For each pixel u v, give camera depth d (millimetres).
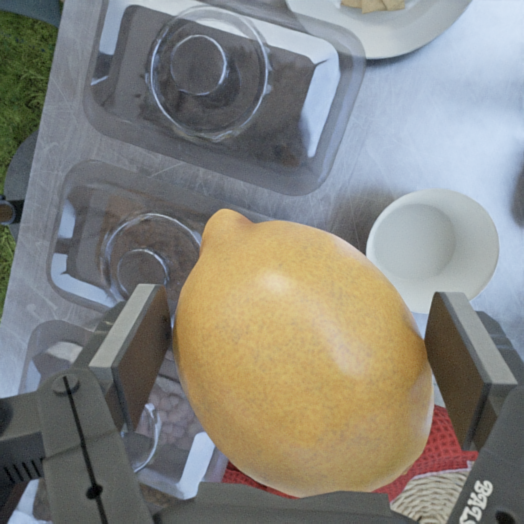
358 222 344
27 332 404
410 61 319
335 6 315
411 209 333
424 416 118
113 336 104
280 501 68
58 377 88
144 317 111
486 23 307
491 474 64
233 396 111
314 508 67
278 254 118
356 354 107
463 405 98
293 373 106
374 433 108
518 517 58
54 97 360
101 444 70
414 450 118
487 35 309
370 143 333
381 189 338
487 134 320
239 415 111
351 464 110
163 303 127
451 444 298
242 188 352
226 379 111
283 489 123
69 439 77
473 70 314
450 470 361
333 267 117
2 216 889
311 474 111
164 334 128
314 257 117
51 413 82
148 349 114
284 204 350
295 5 306
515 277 336
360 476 113
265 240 123
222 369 111
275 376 106
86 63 351
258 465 117
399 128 328
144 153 358
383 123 329
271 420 107
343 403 106
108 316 117
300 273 113
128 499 62
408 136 328
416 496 373
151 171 360
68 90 357
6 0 588
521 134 317
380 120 329
